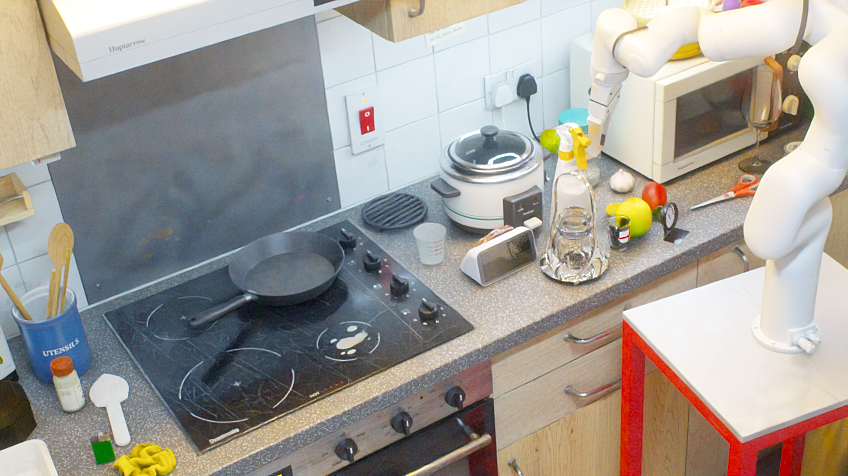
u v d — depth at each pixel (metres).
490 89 2.710
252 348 2.215
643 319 2.266
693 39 2.119
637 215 2.397
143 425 2.060
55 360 2.070
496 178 2.393
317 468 2.103
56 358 2.075
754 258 2.608
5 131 1.795
